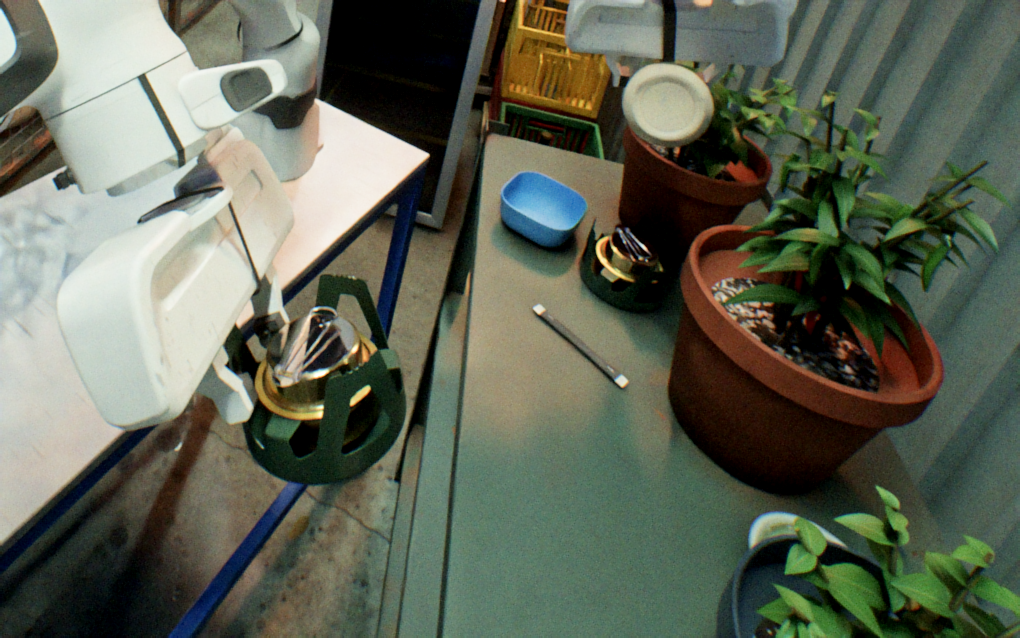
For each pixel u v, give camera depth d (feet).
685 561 1.746
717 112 2.508
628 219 2.899
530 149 3.439
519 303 2.483
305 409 1.230
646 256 2.543
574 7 2.225
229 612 3.756
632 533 1.792
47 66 1.104
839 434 1.752
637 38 2.211
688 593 1.680
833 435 1.757
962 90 2.489
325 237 2.983
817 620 1.203
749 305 2.058
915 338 1.886
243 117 3.245
